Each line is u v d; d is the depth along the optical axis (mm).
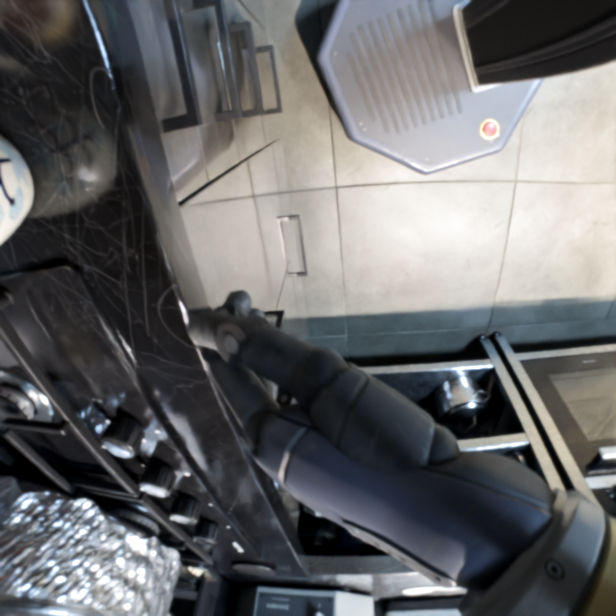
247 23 403
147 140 174
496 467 86
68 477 363
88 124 151
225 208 404
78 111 147
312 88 838
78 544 315
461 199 988
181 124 249
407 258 1125
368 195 1011
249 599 711
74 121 150
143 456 334
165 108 251
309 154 950
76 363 252
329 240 1109
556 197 941
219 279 377
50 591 278
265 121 644
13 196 150
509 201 972
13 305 221
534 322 1235
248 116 486
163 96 246
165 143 255
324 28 740
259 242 566
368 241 1101
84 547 318
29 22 125
